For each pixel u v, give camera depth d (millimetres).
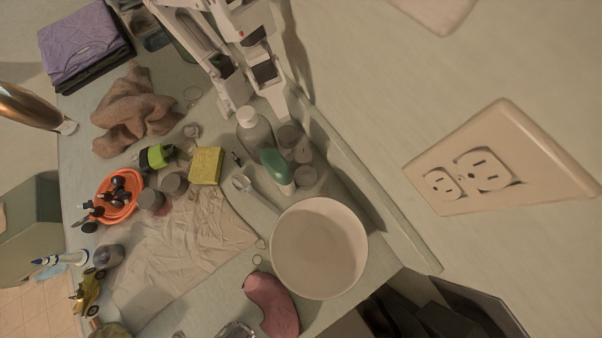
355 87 184
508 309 145
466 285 188
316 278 261
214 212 324
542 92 68
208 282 285
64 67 412
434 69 105
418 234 227
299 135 375
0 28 461
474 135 101
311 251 294
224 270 292
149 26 440
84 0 539
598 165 62
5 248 767
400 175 199
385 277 284
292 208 264
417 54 109
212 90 425
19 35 500
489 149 98
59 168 362
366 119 199
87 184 348
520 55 68
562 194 75
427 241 217
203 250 302
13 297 1025
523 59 68
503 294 145
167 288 280
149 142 379
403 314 548
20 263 907
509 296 139
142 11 419
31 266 985
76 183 349
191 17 233
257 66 191
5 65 527
